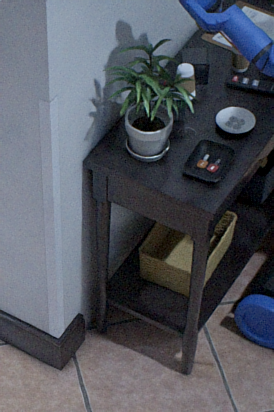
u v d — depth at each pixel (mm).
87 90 2880
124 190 3065
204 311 3450
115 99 3065
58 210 3041
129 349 3598
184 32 3304
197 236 3008
